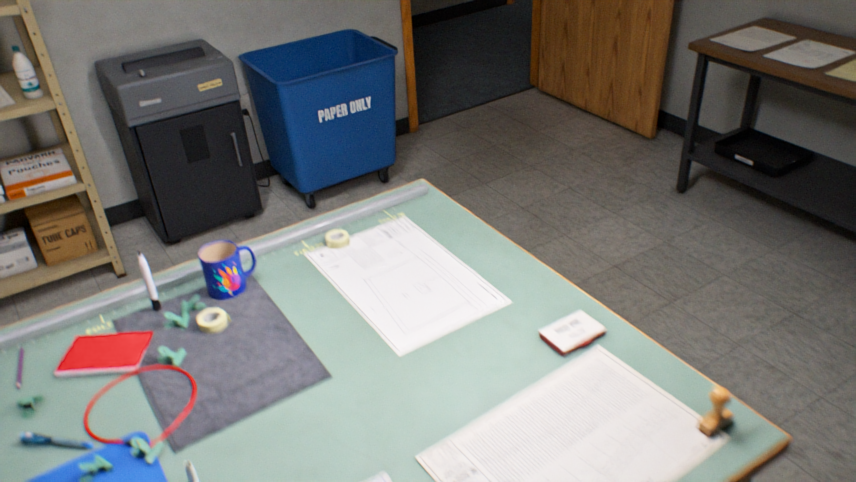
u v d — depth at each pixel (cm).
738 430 124.3
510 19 604.8
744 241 325.9
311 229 179.0
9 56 308.2
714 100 388.0
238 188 344.7
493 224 347.0
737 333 276.8
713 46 319.2
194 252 339.3
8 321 304.0
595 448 122.1
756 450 120.9
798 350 268.1
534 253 325.5
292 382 137.6
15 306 312.1
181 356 144.3
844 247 319.0
